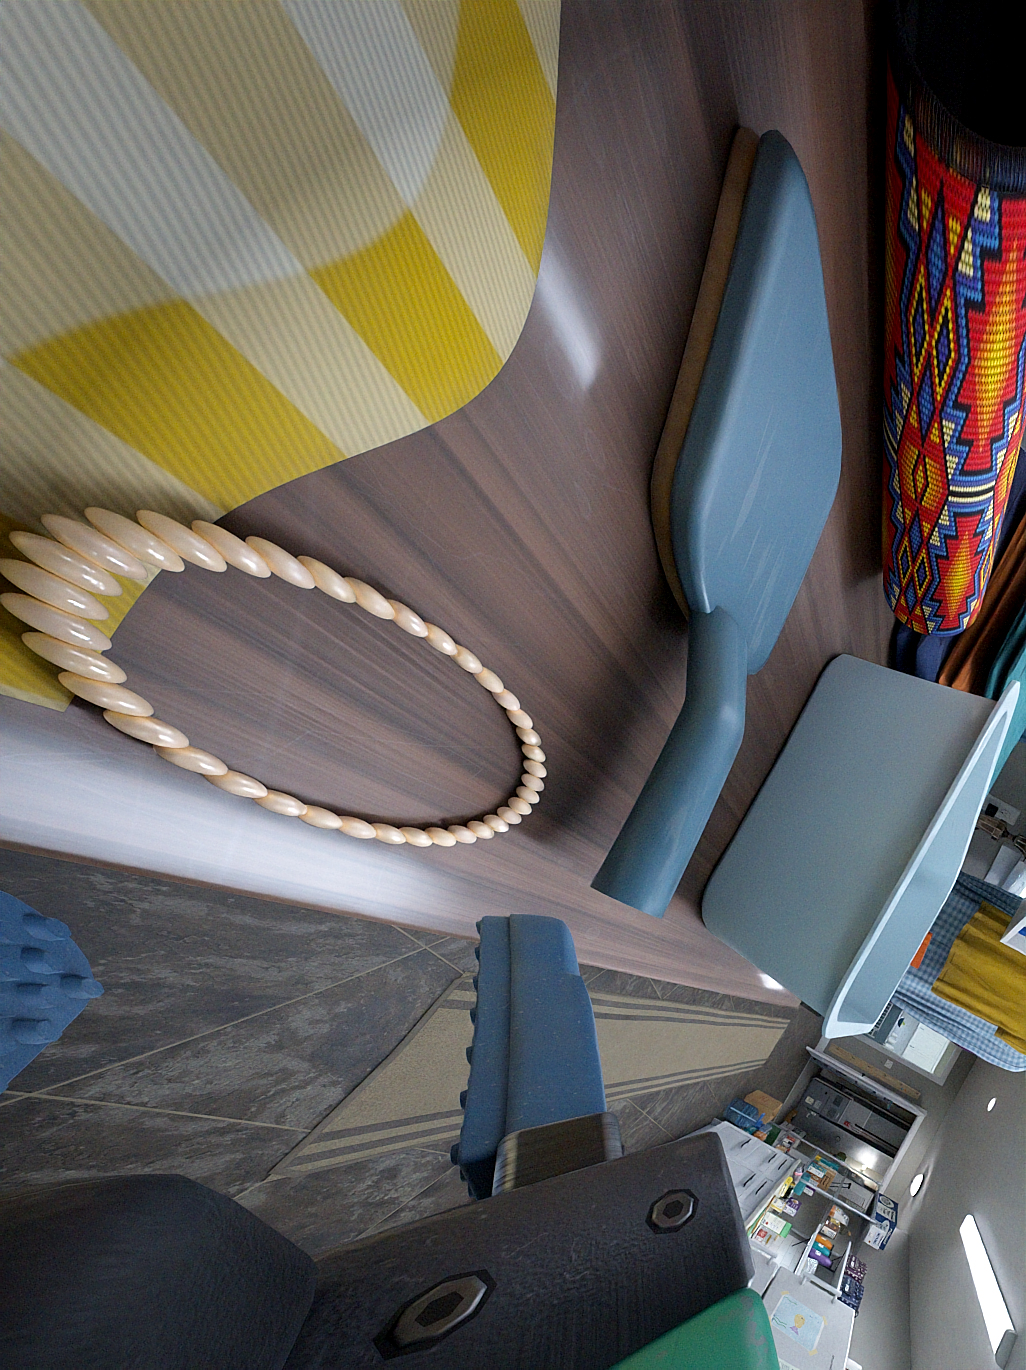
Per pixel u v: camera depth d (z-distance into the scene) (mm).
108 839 117
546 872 185
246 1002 946
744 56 163
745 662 190
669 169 152
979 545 259
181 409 105
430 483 127
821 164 189
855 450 242
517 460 138
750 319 161
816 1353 1780
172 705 114
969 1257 2835
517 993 68
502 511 138
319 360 113
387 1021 1124
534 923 81
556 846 184
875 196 212
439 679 138
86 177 98
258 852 130
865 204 209
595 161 140
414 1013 1157
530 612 148
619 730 184
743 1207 2636
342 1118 1177
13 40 95
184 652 113
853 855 266
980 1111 4616
